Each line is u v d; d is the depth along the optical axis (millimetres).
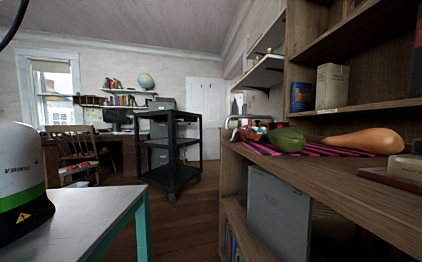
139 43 2153
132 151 1741
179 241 757
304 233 236
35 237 213
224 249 550
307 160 197
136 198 329
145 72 2336
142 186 389
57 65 2042
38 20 1671
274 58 618
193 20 1690
